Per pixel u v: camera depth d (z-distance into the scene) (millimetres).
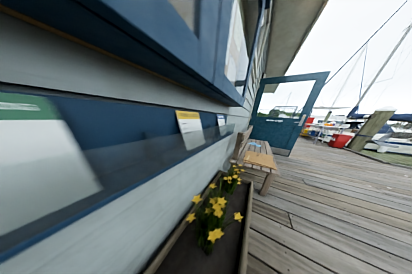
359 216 808
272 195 981
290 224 712
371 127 2547
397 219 803
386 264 536
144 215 257
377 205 932
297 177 1312
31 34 88
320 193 1042
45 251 125
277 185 1127
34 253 118
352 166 1766
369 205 926
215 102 457
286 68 2611
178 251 363
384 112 2381
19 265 111
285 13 1271
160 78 201
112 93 140
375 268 518
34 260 119
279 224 706
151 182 247
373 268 518
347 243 620
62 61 103
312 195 1007
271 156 1087
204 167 544
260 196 951
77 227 146
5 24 79
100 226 180
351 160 2057
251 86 1306
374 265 530
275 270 498
